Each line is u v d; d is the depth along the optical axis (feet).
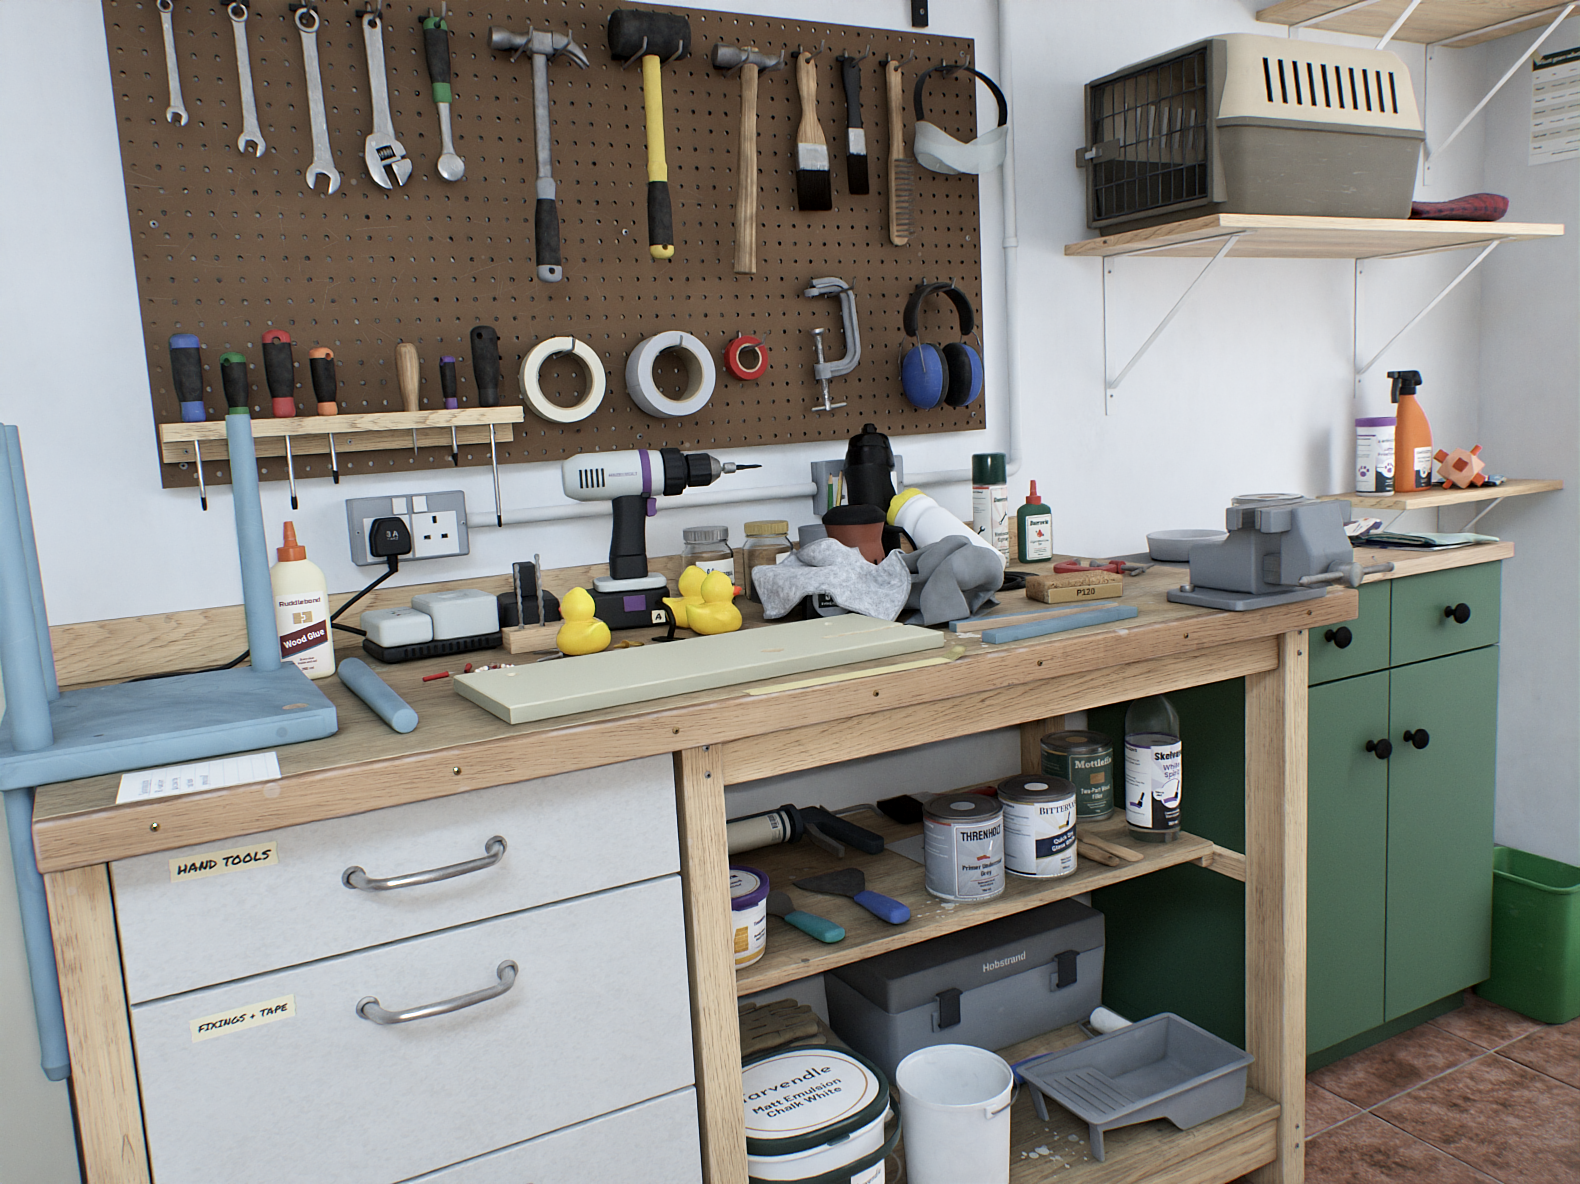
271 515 5.166
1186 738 6.695
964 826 5.346
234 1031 3.530
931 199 6.451
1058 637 4.702
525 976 3.933
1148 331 7.367
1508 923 7.411
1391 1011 6.971
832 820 6.223
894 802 6.640
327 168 4.976
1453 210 7.171
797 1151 4.629
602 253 5.641
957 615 4.949
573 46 5.343
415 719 3.799
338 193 5.085
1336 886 6.630
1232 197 6.160
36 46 4.617
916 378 6.286
